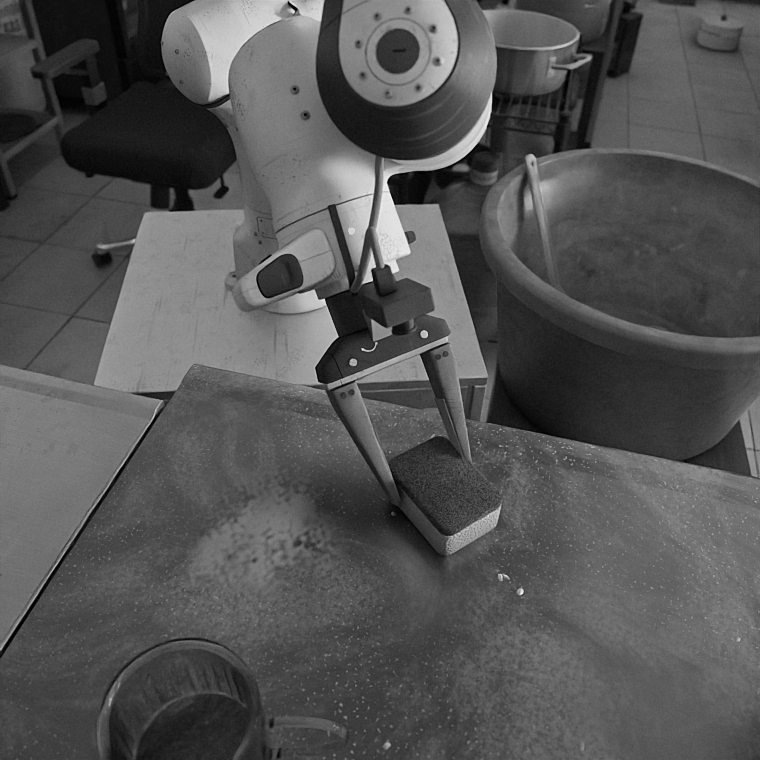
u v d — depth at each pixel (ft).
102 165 6.095
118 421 1.995
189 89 2.358
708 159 9.820
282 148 1.540
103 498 1.816
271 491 1.832
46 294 7.226
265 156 1.566
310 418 2.021
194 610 1.586
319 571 1.667
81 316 6.979
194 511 1.780
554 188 4.411
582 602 1.621
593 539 1.747
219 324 3.060
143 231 3.582
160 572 1.653
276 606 1.599
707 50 13.202
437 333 1.719
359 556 1.699
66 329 6.831
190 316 3.096
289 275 1.562
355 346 1.660
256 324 3.066
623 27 11.379
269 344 2.973
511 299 3.743
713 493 1.852
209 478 1.857
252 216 2.901
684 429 3.667
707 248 4.490
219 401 2.061
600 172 4.464
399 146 1.296
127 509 1.779
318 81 1.303
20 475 1.847
